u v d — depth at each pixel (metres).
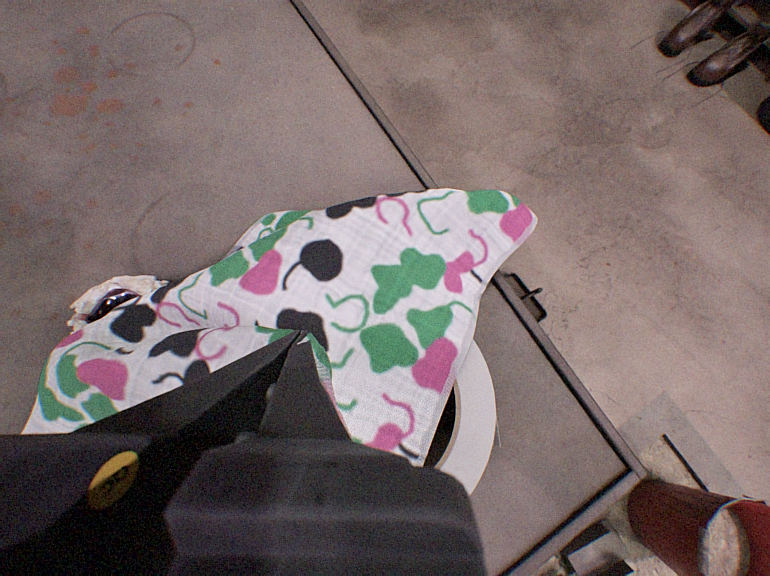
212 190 0.218
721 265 1.161
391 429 0.136
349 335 0.141
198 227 0.210
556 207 1.197
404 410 0.139
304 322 0.140
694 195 1.237
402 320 0.146
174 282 0.172
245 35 0.256
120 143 0.225
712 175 1.266
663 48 1.414
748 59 1.445
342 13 1.418
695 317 1.103
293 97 0.242
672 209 1.216
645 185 1.240
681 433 0.998
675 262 1.156
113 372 0.137
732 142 1.314
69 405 0.150
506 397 0.190
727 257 1.171
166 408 0.056
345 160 0.229
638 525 0.902
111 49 0.247
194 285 0.164
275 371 0.084
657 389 1.032
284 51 0.254
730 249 1.180
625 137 1.298
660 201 1.223
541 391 0.191
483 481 0.177
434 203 0.159
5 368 0.182
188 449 0.053
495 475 0.178
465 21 1.436
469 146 1.255
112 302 0.183
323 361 0.097
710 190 1.246
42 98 0.232
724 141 1.314
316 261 0.151
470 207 0.159
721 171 1.273
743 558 0.804
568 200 1.207
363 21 1.410
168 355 0.131
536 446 0.183
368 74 1.331
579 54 1.410
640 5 1.511
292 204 0.218
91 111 0.231
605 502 0.173
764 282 1.150
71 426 0.157
